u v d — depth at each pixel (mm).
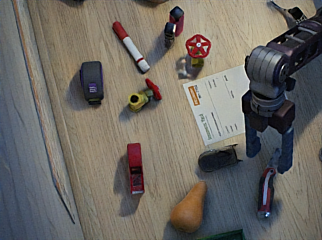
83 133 1959
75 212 1713
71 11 2042
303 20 1999
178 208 1855
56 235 1000
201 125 1965
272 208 1914
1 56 866
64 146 1857
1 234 521
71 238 1309
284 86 1698
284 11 2029
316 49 1796
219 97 1984
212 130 1962
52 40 2021
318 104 1982
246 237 1896
